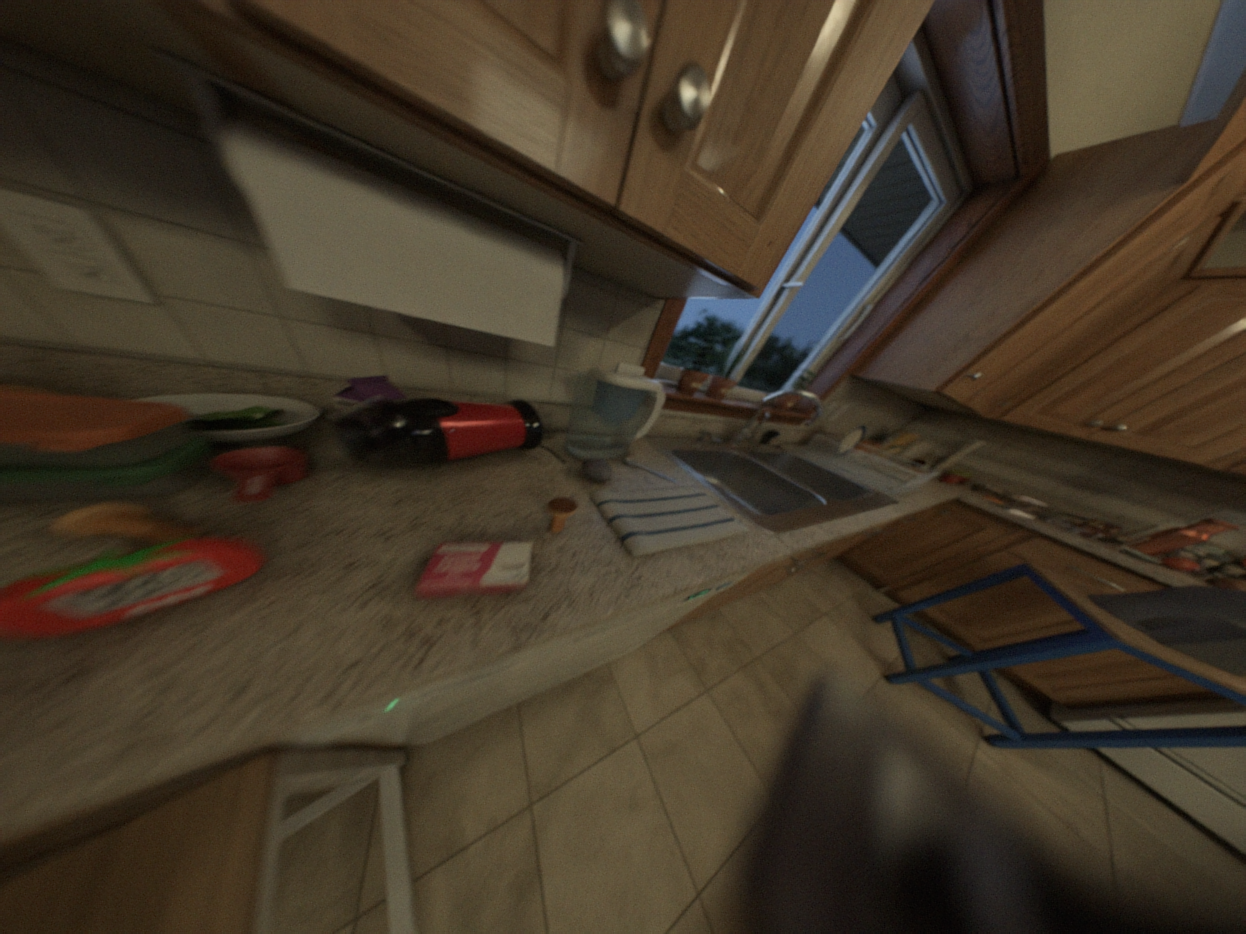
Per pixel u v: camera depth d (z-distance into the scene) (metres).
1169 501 1.178
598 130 0.209
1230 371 0.949
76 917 0.175
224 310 0.376
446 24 0.158
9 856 0.224
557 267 0.342
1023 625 1.190
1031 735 0.915
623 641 0.572
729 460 1.013
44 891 0.179
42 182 0.272
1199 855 0.838
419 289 0.302
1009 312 0.782
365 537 0.299
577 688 0.839
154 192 0.297
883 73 0.248
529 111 0.191
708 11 0.188
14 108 0.245
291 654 0.197
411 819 0.563
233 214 0.325
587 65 0.186
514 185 0.246
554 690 0.820
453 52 0.165
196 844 0.204
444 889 0.505
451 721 0.483
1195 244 0.802
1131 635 0.720
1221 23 0.416
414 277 0.294
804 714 0.058
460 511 0.372
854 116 0.263
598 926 0.509
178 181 0.298
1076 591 0.885
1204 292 0.976
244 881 0.197
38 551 0.216
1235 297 0.938
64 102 0.251
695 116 0.204
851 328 1.036
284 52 0.158
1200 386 0.989
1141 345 1.076
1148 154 0.614
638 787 0.682
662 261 0.344
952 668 0.956
